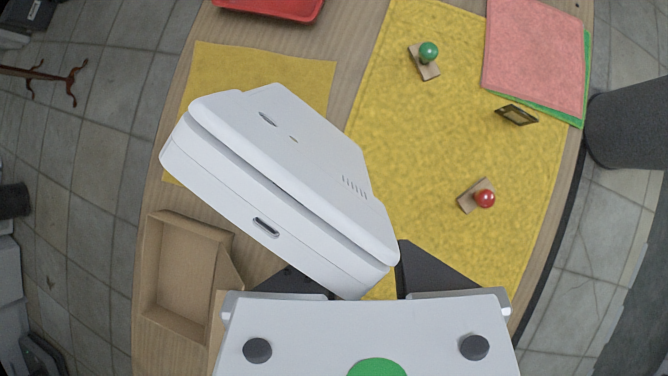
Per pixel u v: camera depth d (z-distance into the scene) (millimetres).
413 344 65
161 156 94
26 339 1606
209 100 96
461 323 68
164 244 601
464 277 108
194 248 595
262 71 563
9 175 1696
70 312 1701
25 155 1656
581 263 1398
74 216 1627
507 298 93
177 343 621
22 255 1732
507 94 520
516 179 536
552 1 505
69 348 1744
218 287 495
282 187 95
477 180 543
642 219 1344
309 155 126
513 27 507
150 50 1507
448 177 547
